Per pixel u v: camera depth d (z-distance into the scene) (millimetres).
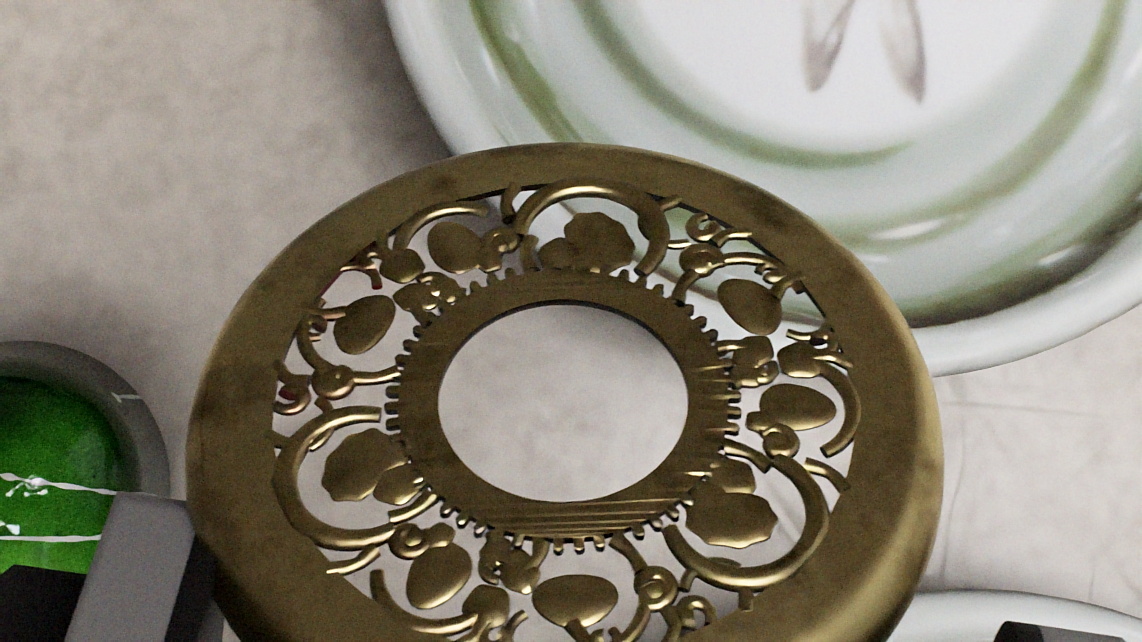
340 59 289
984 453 293
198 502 159
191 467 161
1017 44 287
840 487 157
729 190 171
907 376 162
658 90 283
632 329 291
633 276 267
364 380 161
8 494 262
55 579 160
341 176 289
